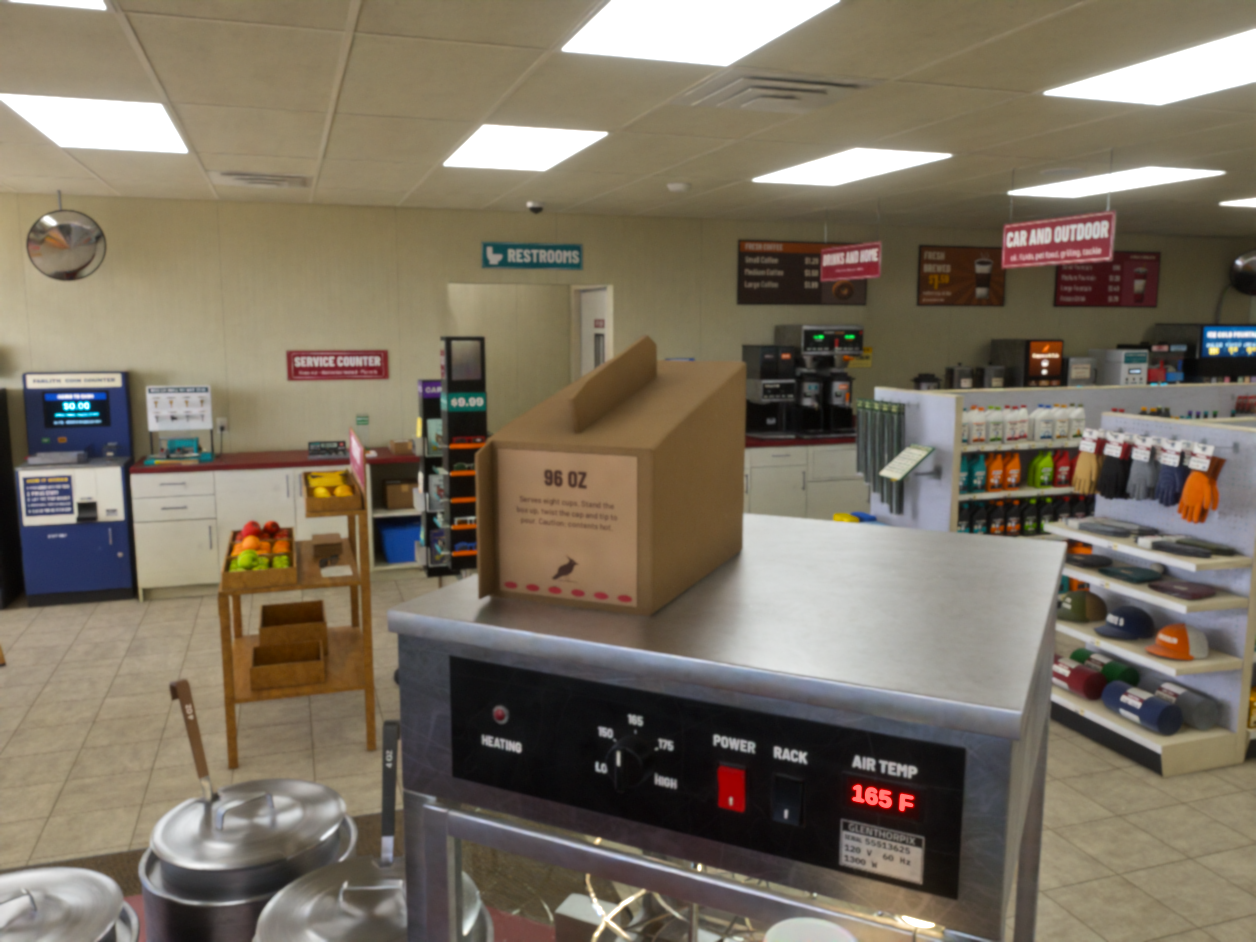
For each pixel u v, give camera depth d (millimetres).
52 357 6773
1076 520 4650
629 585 890
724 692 776
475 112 4052
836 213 7835
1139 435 4484
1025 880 1256
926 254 8828
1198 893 3259
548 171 5650
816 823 754
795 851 764
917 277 8849
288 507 6802
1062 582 6300
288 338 7239
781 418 8316
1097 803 3866
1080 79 3476
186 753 4303
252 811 1424
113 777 4077
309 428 7371
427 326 7544
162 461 6564
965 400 6334
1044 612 901
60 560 6468
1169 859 3464
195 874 1287
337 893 1218
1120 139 4636
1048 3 2654
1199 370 9244
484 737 884
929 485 6116
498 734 876
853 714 732
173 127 4343
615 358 984
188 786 3999
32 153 5060
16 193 6577
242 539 4672
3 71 3393
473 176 5849
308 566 4456
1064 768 4169
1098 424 6702
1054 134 4514
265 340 7191
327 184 6200
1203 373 9264
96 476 6487
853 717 732
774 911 772
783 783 755
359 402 7460
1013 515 6157
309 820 1397
